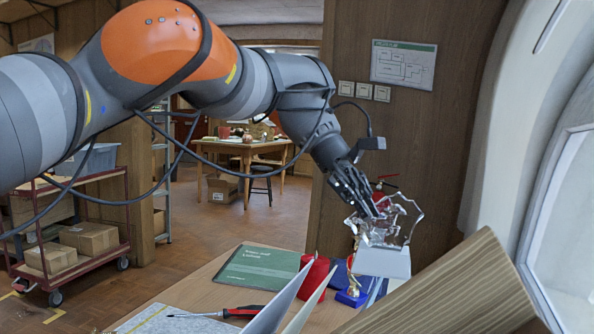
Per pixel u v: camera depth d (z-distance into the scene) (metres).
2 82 0.266
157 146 2.845
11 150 0.295
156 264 2.999
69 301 2.468
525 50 0.759
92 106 0.388
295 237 3.656
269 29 5.542
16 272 2.386
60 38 2.329
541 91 0.784
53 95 0.302
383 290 1.035
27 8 2.184
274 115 0.705
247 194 4.325
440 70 1.421
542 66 0.762
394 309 0.201
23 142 0.298
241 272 1.085
